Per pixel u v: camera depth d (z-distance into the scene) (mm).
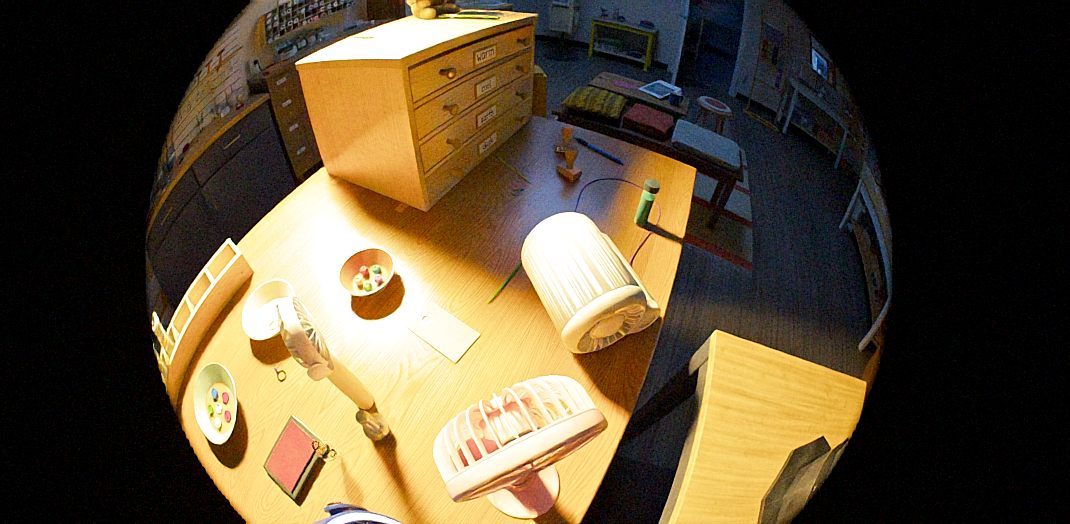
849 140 2709
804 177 2533
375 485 297
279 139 1671
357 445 326
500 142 716
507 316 449
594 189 627
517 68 636
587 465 325
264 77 1291
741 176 1551
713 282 1636
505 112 681
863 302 1507
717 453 301
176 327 343
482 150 659
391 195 594
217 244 1354
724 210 2026
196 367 341
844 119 2369
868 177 1377
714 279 1649
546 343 424
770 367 367
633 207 598
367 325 431
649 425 635
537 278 400
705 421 330
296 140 1751
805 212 2129
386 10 1955
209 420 284
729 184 1634
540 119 809
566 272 366
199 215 1163
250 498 230
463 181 633
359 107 470
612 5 3738
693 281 1638
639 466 945
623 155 713
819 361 1274
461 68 490
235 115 1178
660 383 1290
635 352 416
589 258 366
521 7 3881
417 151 490
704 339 1419
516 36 581
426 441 338
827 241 1918
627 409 367
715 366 376
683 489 284
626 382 389
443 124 518
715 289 1606
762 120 3363
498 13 600
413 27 520
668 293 476
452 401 372
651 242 542
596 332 365
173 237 983
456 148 542
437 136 518
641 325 412
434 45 405
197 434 255
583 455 333
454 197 602
